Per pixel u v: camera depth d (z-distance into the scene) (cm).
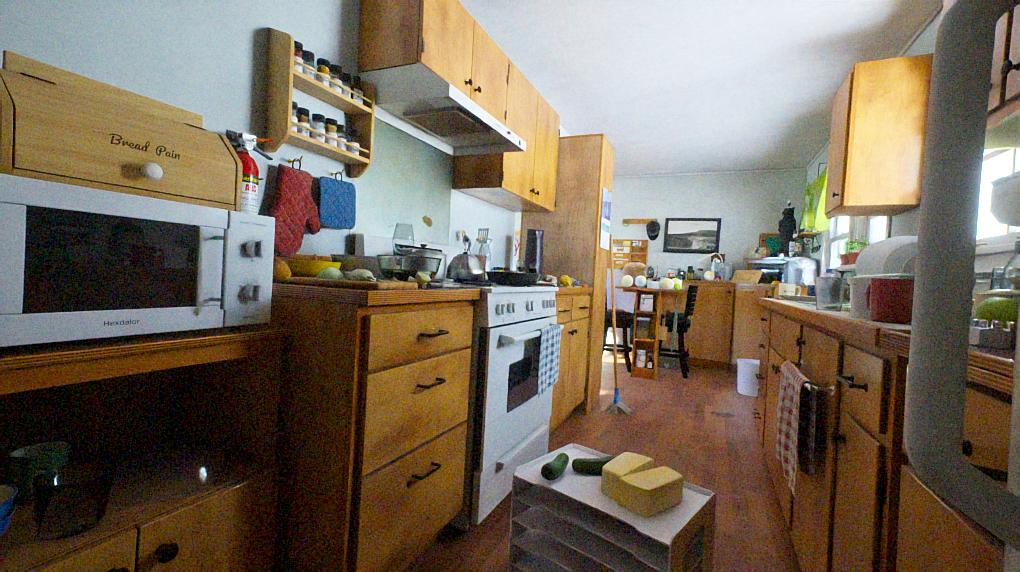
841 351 114.1
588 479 128.3
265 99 149.6
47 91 82.5
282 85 146.4
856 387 93.1
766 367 247.2
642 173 582.9
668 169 555.6
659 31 253.1
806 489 139.5
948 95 26.8
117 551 83.2
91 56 109.2
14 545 79.2
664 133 423.2
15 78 79.5
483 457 160.7
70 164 81.8
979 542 55.3
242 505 104.6
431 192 237.9
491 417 164.9
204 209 96.1
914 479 72.1
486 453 162.8
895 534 82.0
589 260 317.4
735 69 292.8
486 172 247.1
